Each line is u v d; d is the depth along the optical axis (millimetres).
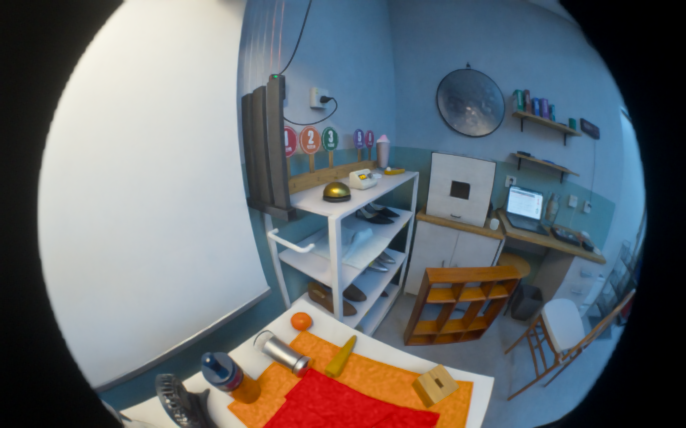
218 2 188
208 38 243
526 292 956
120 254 208
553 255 799
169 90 234
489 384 197
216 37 258
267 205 497
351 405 222
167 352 283
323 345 366
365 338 386
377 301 1197
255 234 639
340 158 955
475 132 1087
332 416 201
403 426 162
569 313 366
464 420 141
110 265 179
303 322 396
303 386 259
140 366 179
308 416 200
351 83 881
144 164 242
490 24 583
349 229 892
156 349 257
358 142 926
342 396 241
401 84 1297
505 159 1024
